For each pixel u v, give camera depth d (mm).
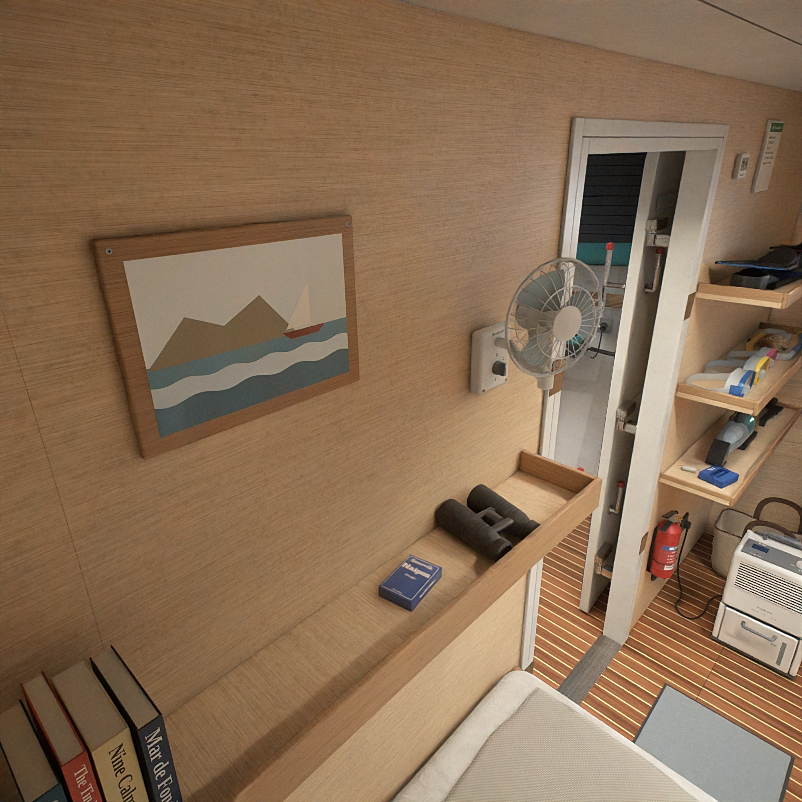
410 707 1155
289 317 660
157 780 524
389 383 841
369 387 812
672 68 1241
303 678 747
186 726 690
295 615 827
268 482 722
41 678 534
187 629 692
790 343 2369
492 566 868
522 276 1030
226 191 579
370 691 692
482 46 795
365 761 1081
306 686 736
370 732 1067
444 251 852
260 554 745
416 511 984
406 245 789
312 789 977
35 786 457
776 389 1907
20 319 479
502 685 1389
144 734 500
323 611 855
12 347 481
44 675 535
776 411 2473
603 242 2709
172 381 576
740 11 776
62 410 522
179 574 662
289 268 642
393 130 718
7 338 477
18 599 540
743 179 1819
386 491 906
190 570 671
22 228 464
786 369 2095
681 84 1296
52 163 467
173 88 518
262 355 647
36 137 455
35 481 522
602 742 1248
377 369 814
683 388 1900
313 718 695
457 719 1337
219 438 651
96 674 565
